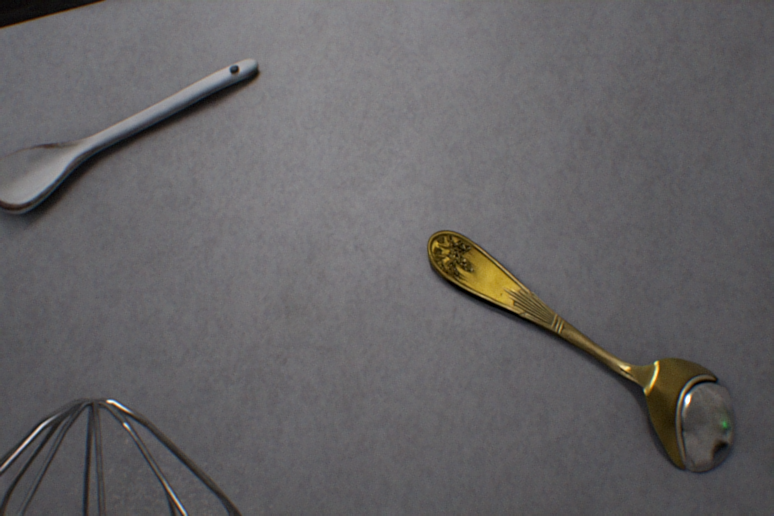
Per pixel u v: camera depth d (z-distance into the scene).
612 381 0.531
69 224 0.560
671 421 0.515
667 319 0.540
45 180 0.565
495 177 0.564
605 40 0.588
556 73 0.582
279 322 0.543
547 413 0.527
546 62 0.584
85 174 0.569
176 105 0.573
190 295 0.548
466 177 0.565
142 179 0.567
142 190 0.565
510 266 0.550
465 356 0.536
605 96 0.578
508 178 0.564
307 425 0.527
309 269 0.551
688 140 0.569
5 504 0.446
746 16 0.591
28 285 0.550
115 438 0.526
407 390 0.531
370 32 0.591
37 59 0.590
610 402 0.528
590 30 0.590
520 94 0.579
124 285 0.550
